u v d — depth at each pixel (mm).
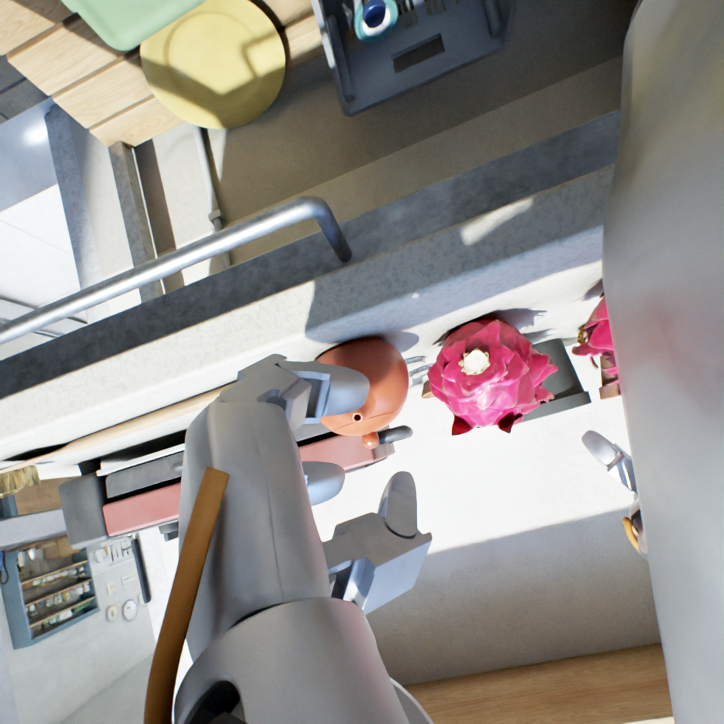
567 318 509
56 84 744
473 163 810
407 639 852
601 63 763
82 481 521
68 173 1001
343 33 753
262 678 93
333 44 740
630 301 124
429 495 838
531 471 799
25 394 349
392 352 344
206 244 269
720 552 105
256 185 899
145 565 985
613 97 760
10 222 1331
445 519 833
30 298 1757
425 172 828
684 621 126
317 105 869
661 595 137
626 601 770
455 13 717
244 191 905
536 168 306
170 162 939
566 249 277
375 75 743
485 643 822
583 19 767
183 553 112
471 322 387
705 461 104
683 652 130
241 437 140
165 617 110
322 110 868
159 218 947
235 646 100
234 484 126
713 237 89
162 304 369
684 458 112
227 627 111
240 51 769
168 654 108
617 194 129
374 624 865
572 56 772
